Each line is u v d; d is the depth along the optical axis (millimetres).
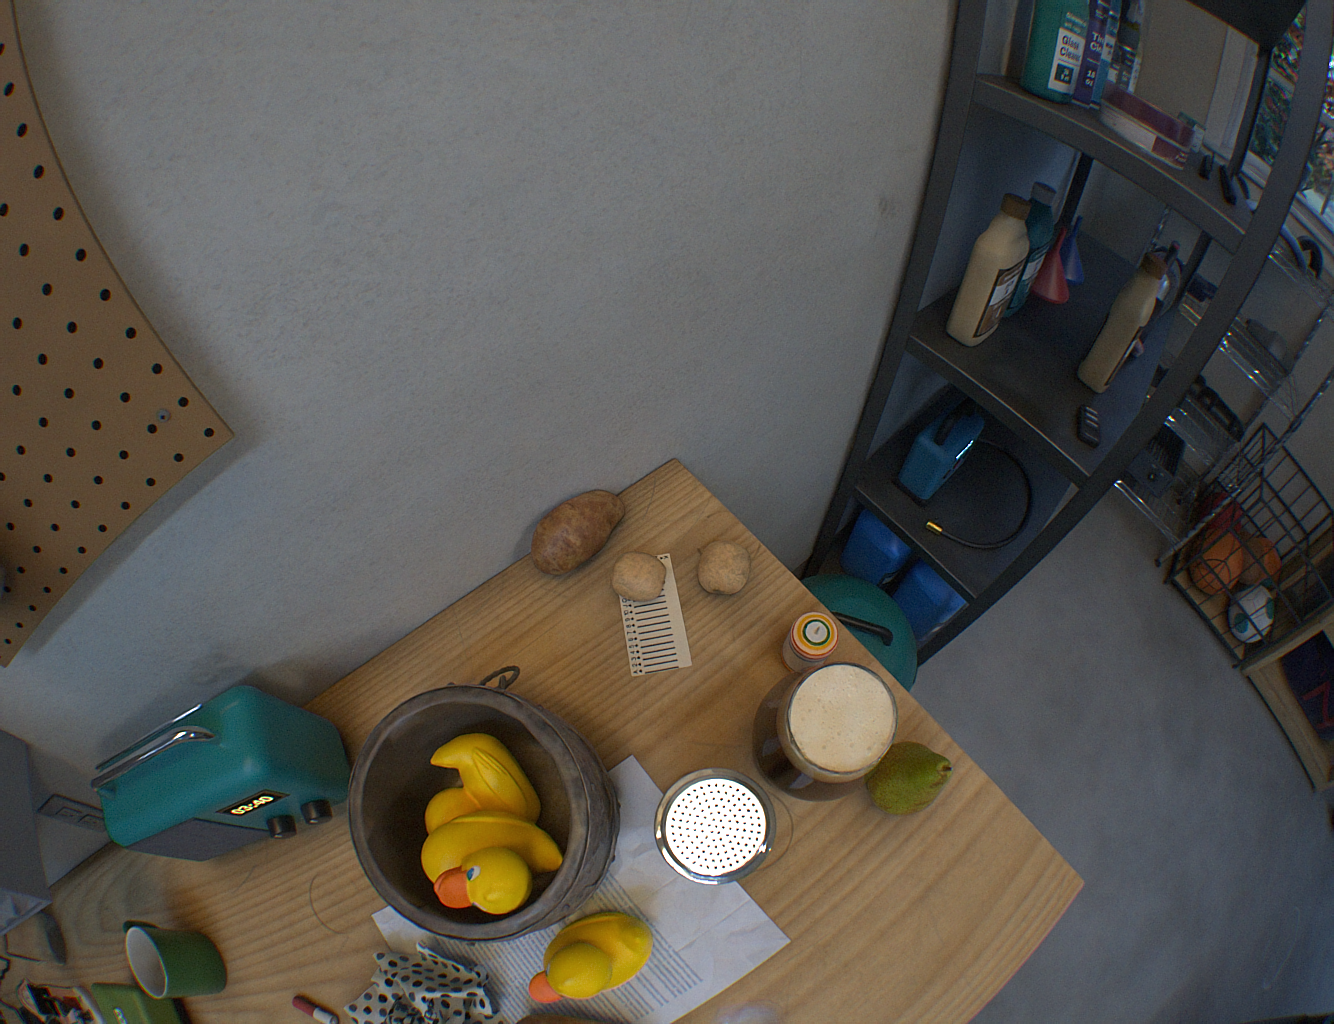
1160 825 844
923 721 398
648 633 465
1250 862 603
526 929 221
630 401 473
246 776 256
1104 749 1035
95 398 150
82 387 141
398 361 298
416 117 204
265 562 314
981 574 864
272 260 203
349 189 208
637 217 339
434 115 209
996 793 349
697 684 437
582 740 356
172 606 268
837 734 275
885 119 407
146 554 233
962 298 619
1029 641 1264
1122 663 1167
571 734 321
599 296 369
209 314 194
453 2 167
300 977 263
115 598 225
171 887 286
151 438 187
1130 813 902
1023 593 1351
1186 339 1188
